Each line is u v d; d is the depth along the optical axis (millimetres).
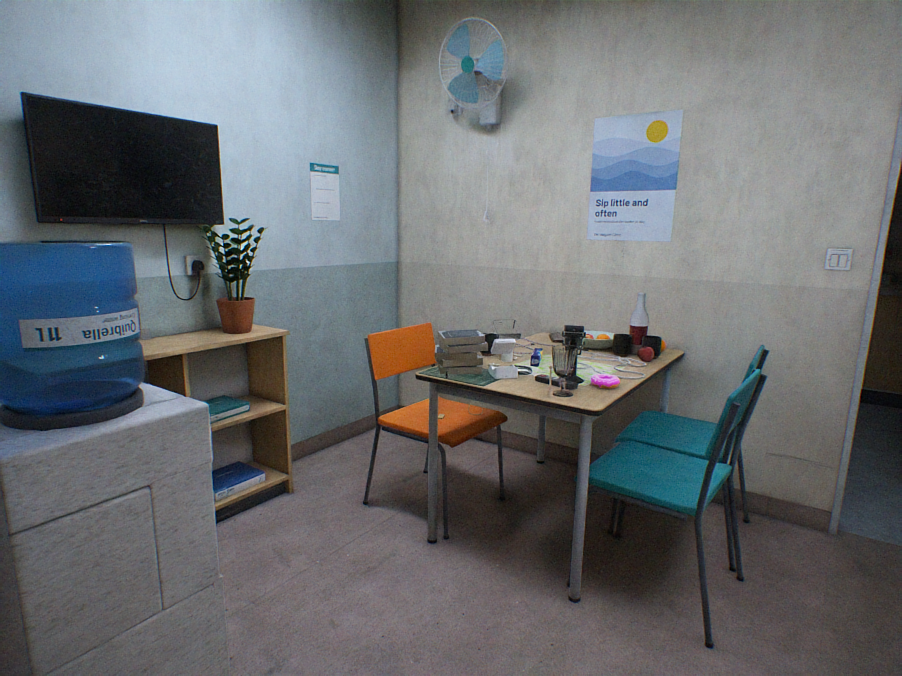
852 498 2840
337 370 3374
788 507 2585
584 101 2831
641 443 2316
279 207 2883
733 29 2416
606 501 2770
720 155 2520
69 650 905
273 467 2843
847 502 2797
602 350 2698
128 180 2203
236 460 2856
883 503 2793
